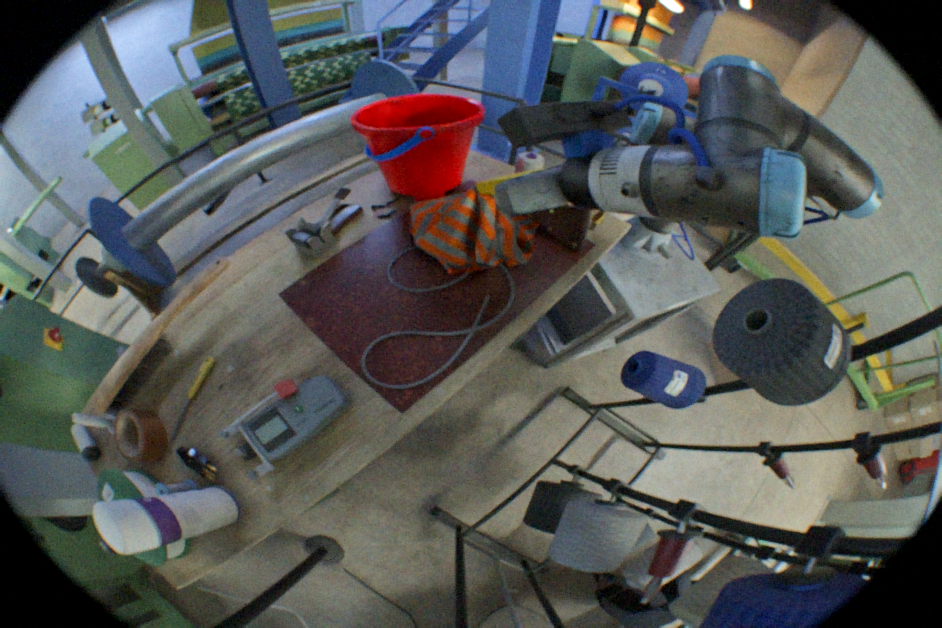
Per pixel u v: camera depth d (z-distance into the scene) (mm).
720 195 113
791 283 205
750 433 984
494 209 370
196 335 346
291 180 1706
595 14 1359
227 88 1484
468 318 382
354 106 1326
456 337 368
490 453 979
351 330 366
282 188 1662
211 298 378
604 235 469
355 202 485
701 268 609
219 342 344
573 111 162
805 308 179
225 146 1979
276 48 985
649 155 142
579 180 192
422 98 393
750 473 874
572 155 197
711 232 1645
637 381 463
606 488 451
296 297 385
